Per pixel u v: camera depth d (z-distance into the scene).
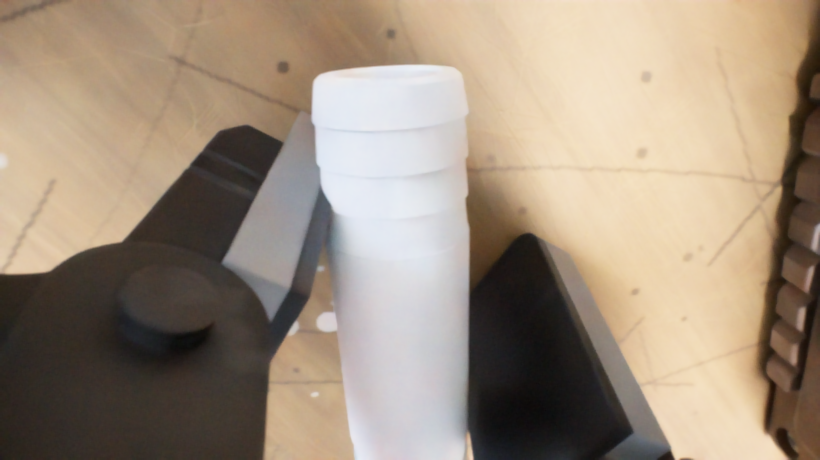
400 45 0.070
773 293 0.091
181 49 0.069
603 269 0.087
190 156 0.075
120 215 0.079
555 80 0.073
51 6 0.066
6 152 0.074
